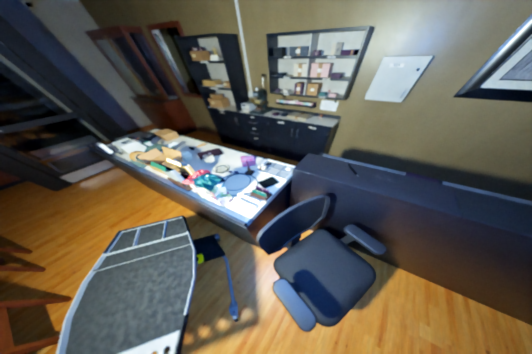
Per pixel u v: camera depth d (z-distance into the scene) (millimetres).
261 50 1727
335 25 1307
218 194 787
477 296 1066
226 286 1254
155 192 2124
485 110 1289
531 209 632
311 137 1999
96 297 701
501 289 874
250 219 821
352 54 1283
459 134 1494
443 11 1025
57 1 2244
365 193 774
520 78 1074
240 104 2230
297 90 1731
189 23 1863
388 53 1291
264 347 992
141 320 637
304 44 1499
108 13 2304
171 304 674
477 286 966
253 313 1121
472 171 1693
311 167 902
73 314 658
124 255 845
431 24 1085
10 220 1825
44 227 1737
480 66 1128
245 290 1230
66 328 616
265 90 2027
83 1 2346
